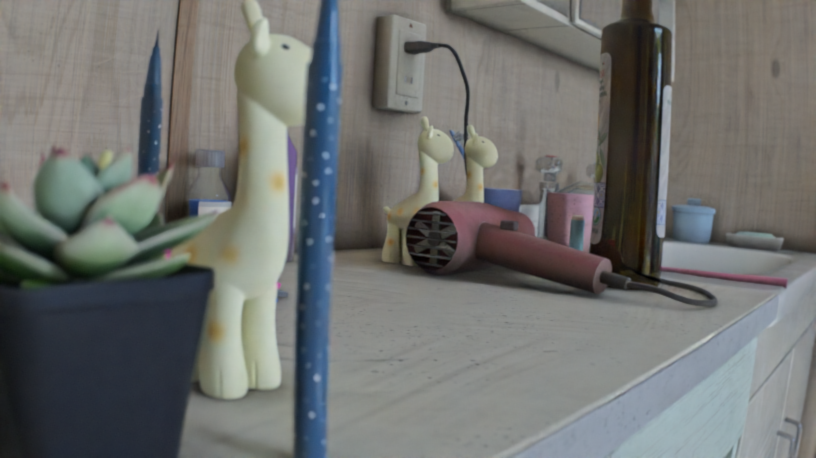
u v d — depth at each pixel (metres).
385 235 0.920
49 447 0.154
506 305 0.523
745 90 1.352
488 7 0.938
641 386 0.322
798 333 1.007
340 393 0.286
